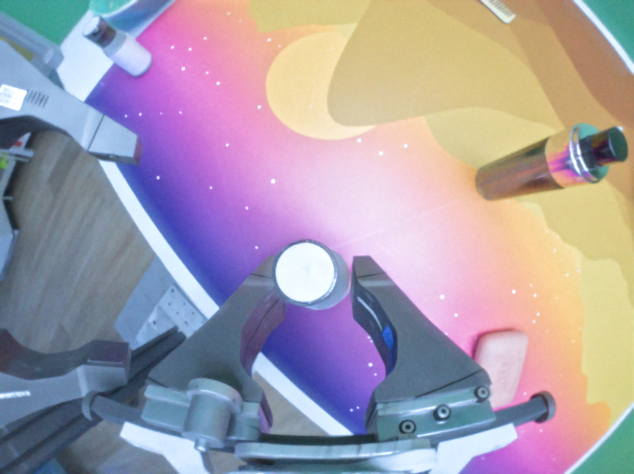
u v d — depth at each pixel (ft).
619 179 0.687
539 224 0.745
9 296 4.152
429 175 0.778
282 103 0.810
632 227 0.685
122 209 3.613
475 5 0.722
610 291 0.710
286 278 0.367
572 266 0.733
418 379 0.248
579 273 0.729
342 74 0.789
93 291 3.743
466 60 0.745
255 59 0.812
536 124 0.729
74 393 0.245
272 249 0.829
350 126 0.794
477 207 0.767
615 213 0.697
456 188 0.772
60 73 0.915
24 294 4.044
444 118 0.765
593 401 0.723
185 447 0.198
